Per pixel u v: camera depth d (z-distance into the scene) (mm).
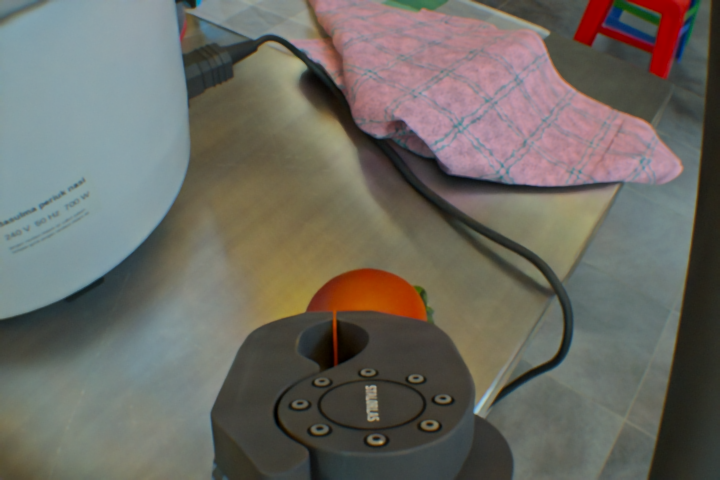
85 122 243
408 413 124
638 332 1267
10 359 308
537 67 464
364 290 266
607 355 1227
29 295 282
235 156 425
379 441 112
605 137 441
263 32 542
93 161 258
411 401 129
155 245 367
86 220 274
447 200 400
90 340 319
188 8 575
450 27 530
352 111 423
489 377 312
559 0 2355
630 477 1044
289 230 378
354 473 110
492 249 373
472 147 396
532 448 1087
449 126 395
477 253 370
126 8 237
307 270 358
